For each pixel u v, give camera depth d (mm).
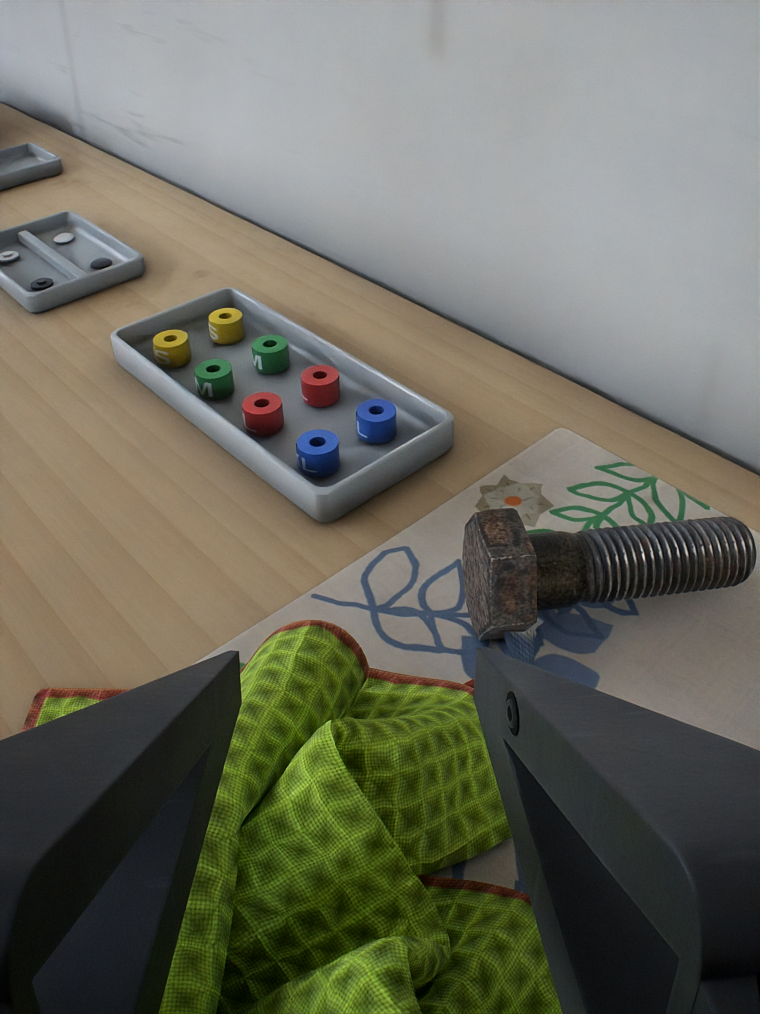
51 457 338
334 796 178
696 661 263
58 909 66
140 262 467
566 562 260
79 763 84
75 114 693
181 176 603
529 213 389
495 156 390
